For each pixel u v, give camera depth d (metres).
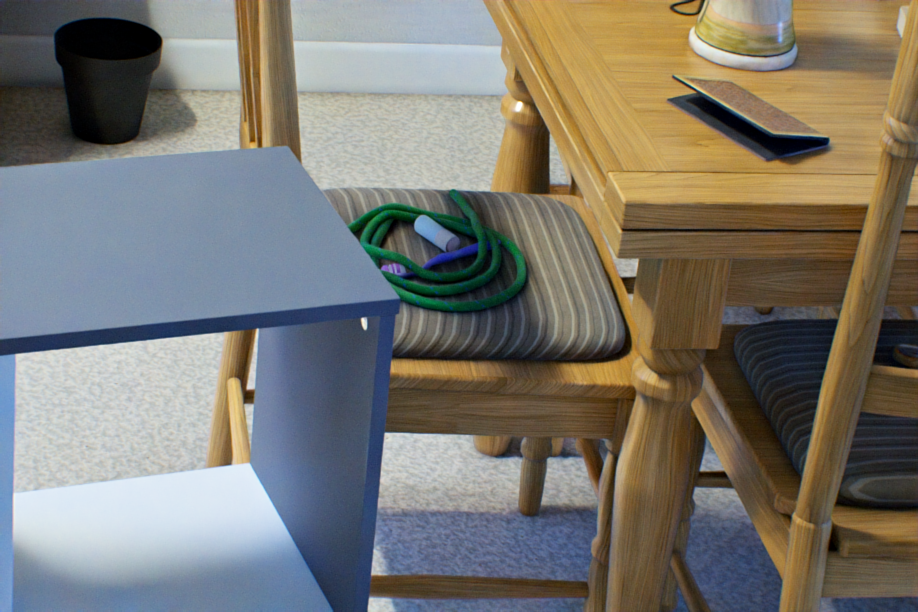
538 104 2.771
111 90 4.171
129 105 4.206
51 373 3.540
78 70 4.149
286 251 2.290
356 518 2.343
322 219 2.358
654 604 2.755
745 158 2.554
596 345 2.776
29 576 2.429
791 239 2.488
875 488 2.561
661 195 2.452
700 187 2.479
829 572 2.536
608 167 2.498
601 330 2.791
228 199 2.374
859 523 2.537
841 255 2.509
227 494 2.597
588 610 2.891
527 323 2.778
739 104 2.618
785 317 3.940
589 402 2.762
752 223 2.471
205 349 3.649
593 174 2.542
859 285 2.343
